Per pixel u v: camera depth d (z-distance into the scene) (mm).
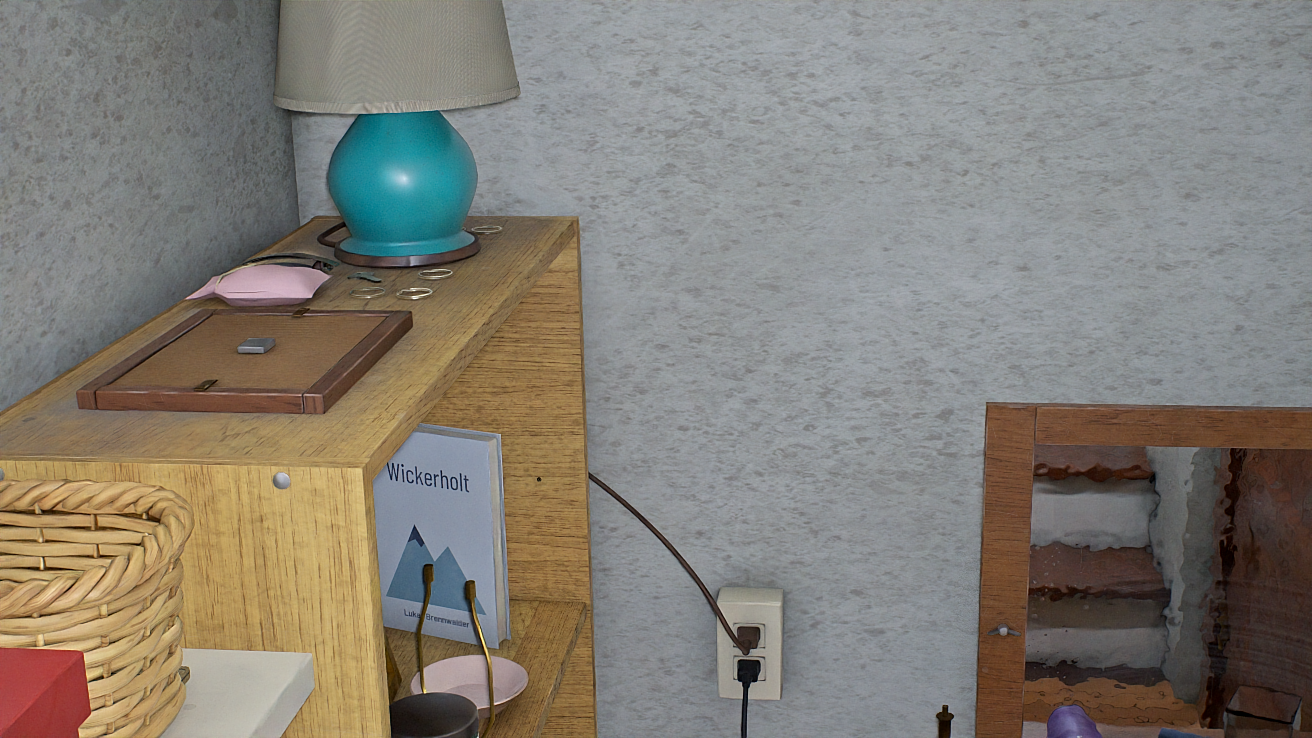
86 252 1308
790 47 1679
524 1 1700
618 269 1765
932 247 1716
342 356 1180
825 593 1837
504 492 1790
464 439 1654
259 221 1677
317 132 1765
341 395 1126
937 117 1679
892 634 1841
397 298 1394
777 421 1790
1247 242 1675
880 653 1849
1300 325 1691
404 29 1406
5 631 772
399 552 1728
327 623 1021
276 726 880
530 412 1760
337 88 1416
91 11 1311
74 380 1183
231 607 1027
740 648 1759
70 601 767
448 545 1697
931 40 1659
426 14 1411
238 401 1097
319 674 1032
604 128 1725
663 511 1835
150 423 1084
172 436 1057
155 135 1431
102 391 1108
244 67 1632
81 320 1301
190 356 1189
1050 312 1720
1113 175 1673
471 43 1438
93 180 1318
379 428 1063
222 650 941
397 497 1710
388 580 1744
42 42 1235
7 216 1188
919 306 1735
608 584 1868
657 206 1741
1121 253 1694
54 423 1088
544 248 1569
